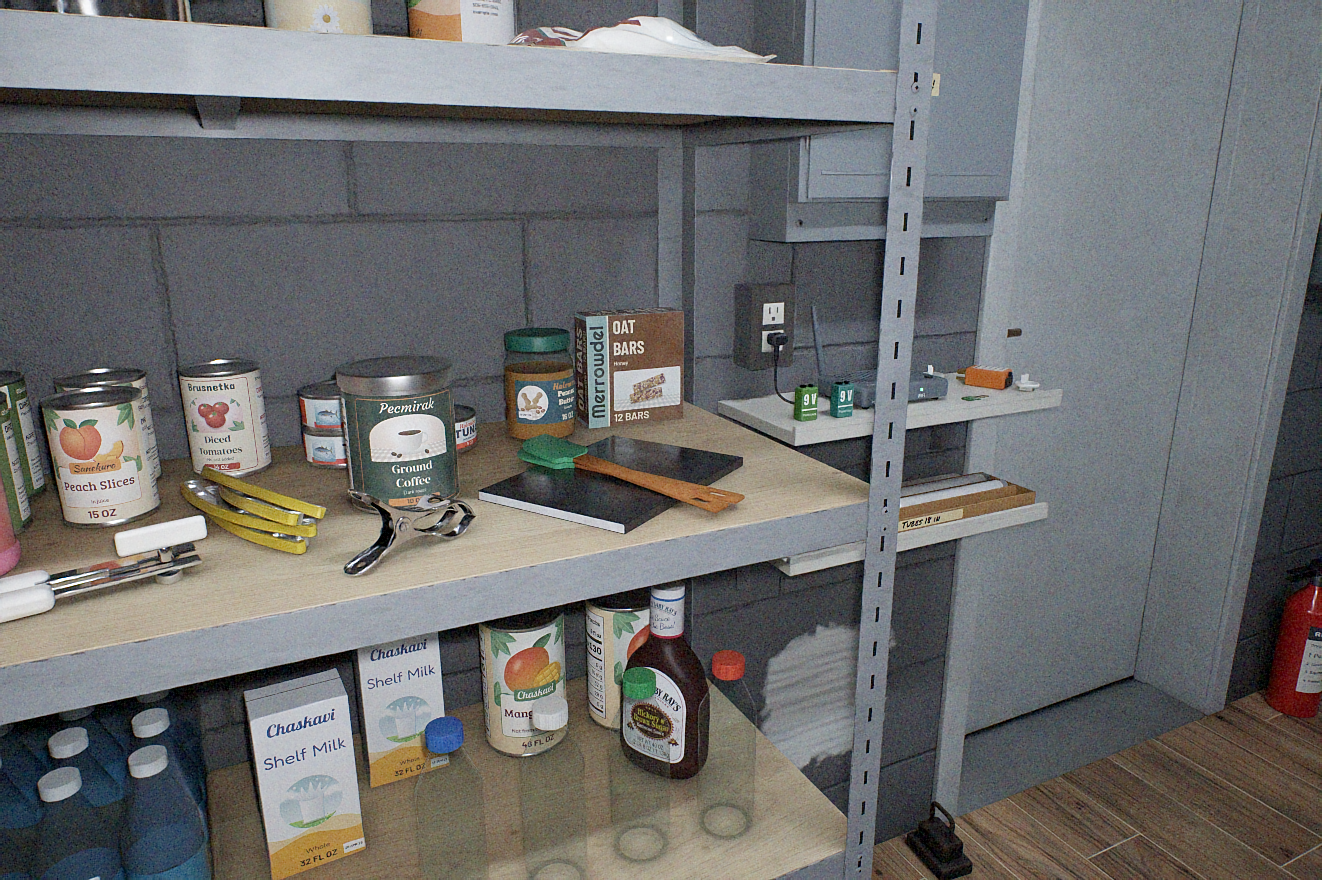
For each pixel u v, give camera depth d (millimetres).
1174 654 2128
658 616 1011
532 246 1091
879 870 1607
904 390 807
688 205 1146
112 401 747
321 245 984
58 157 860
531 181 1071
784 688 1464
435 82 568
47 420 742
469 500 829
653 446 969
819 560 1163
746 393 1287
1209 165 1879
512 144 1050
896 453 821
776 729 1479
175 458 972
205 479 892
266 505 710
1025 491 1367
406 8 964
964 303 1433
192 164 911
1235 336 1906
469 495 842
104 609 613
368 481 785
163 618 600
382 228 1008
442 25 850
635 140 1107
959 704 1656
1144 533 2100
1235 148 1854
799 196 1104
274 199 952
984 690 1977
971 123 1191
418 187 1015
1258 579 2051
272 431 1009
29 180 854
